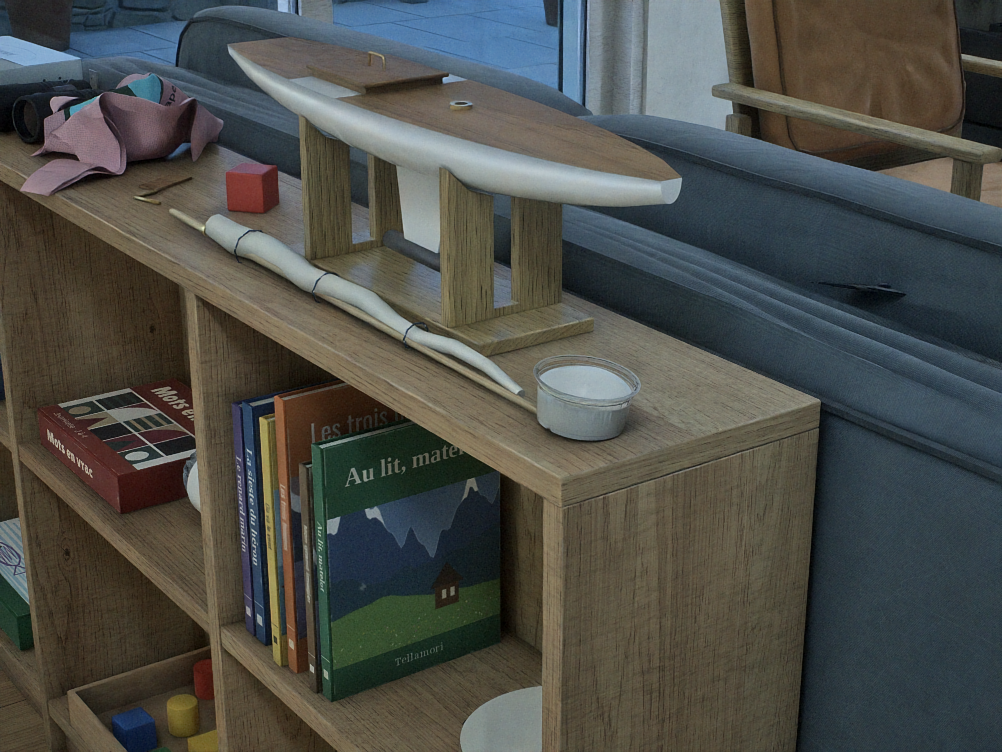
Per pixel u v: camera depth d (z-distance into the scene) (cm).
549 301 138.8
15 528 254.2
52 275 202.8
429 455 150.4
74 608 217.9
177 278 154.8
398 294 141.6
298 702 153.4
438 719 149.7
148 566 177.9
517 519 159.3
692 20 494.7
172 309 213.5
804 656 132.2
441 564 154.9
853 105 344.4
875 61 347.6
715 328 137.2
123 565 220.3
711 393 124.2
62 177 178.6
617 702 119.9
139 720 206.8
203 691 218.2
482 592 158.9
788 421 121.7
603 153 122.7
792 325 135.3
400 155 134.1
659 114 497.9
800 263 151.9
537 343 133.6
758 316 134.9
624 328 137.4
